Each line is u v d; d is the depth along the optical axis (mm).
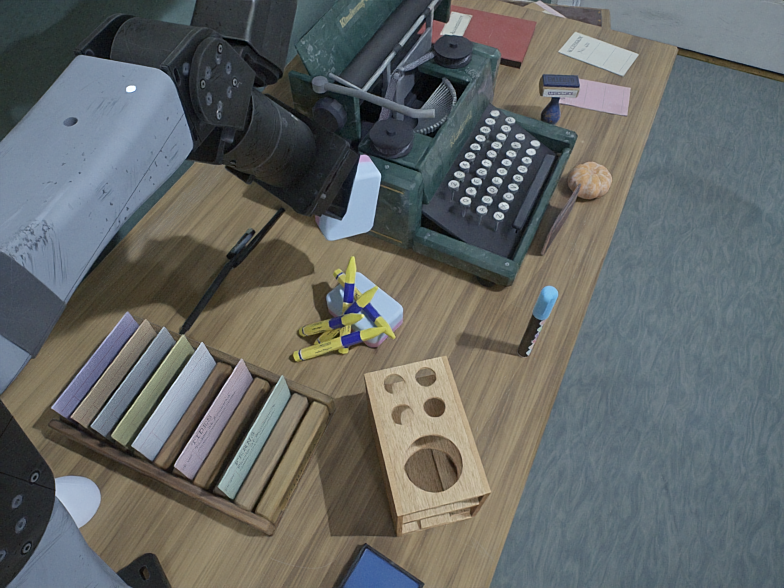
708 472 1317
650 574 1201
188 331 706
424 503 488
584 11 1532
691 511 1270
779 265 1635
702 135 1932
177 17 768
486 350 690
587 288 738
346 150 467
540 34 1041
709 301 1570
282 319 715
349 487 602
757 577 1197
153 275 752
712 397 1417
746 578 1197
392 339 698
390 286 741
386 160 677
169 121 293
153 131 282
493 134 814
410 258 765
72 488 576
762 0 1948
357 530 579
